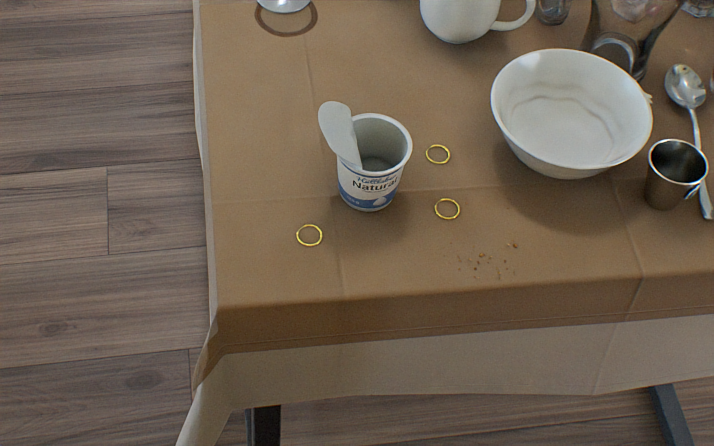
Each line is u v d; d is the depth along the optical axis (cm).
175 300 170.7
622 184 93.5
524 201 91.9
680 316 92.6
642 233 90.1
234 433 156.5
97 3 214.8
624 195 92.7
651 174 88.9
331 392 98.8
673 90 100.6
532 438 157.4
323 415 158.7
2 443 154.6
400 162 89.8
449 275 86.8
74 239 177.8
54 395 159.6
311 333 88.3
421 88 100.2
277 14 106.1
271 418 108.3
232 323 85.9
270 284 85.8
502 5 107.9
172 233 179.1
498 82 92.3
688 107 97.5
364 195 88.2
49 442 154.9
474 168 94.1
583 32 105.7
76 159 188.8
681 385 163.6
